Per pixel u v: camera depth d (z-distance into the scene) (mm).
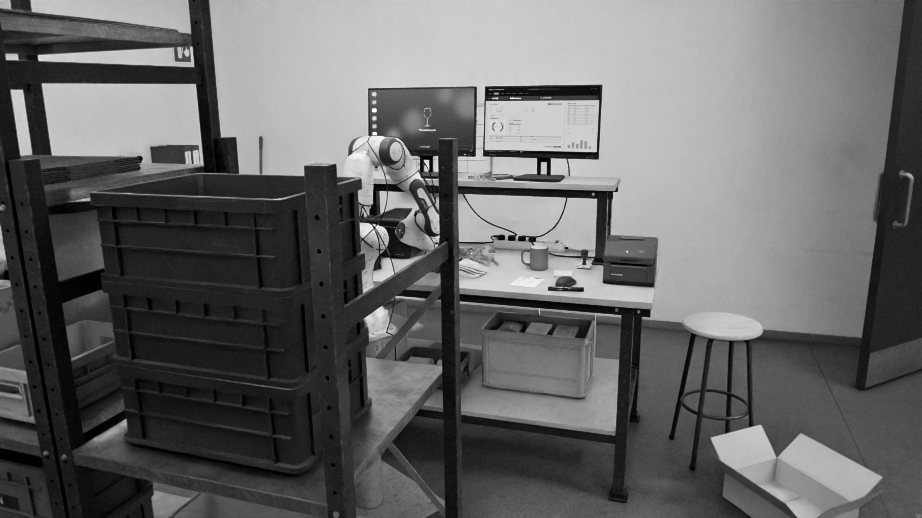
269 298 1097
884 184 3396
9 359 1456
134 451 1263
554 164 4620
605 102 4422
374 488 2635
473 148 3169
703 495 2721
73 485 1281
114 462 1232
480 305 5026
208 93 1644
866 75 3920
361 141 2456
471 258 3104
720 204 4342
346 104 5002
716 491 2746
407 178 2569
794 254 4269
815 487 2616
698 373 3906
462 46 4634
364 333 1366
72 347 1613
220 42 5216
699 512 2611
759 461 2756
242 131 5334
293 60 5056
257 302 1106
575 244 4701
